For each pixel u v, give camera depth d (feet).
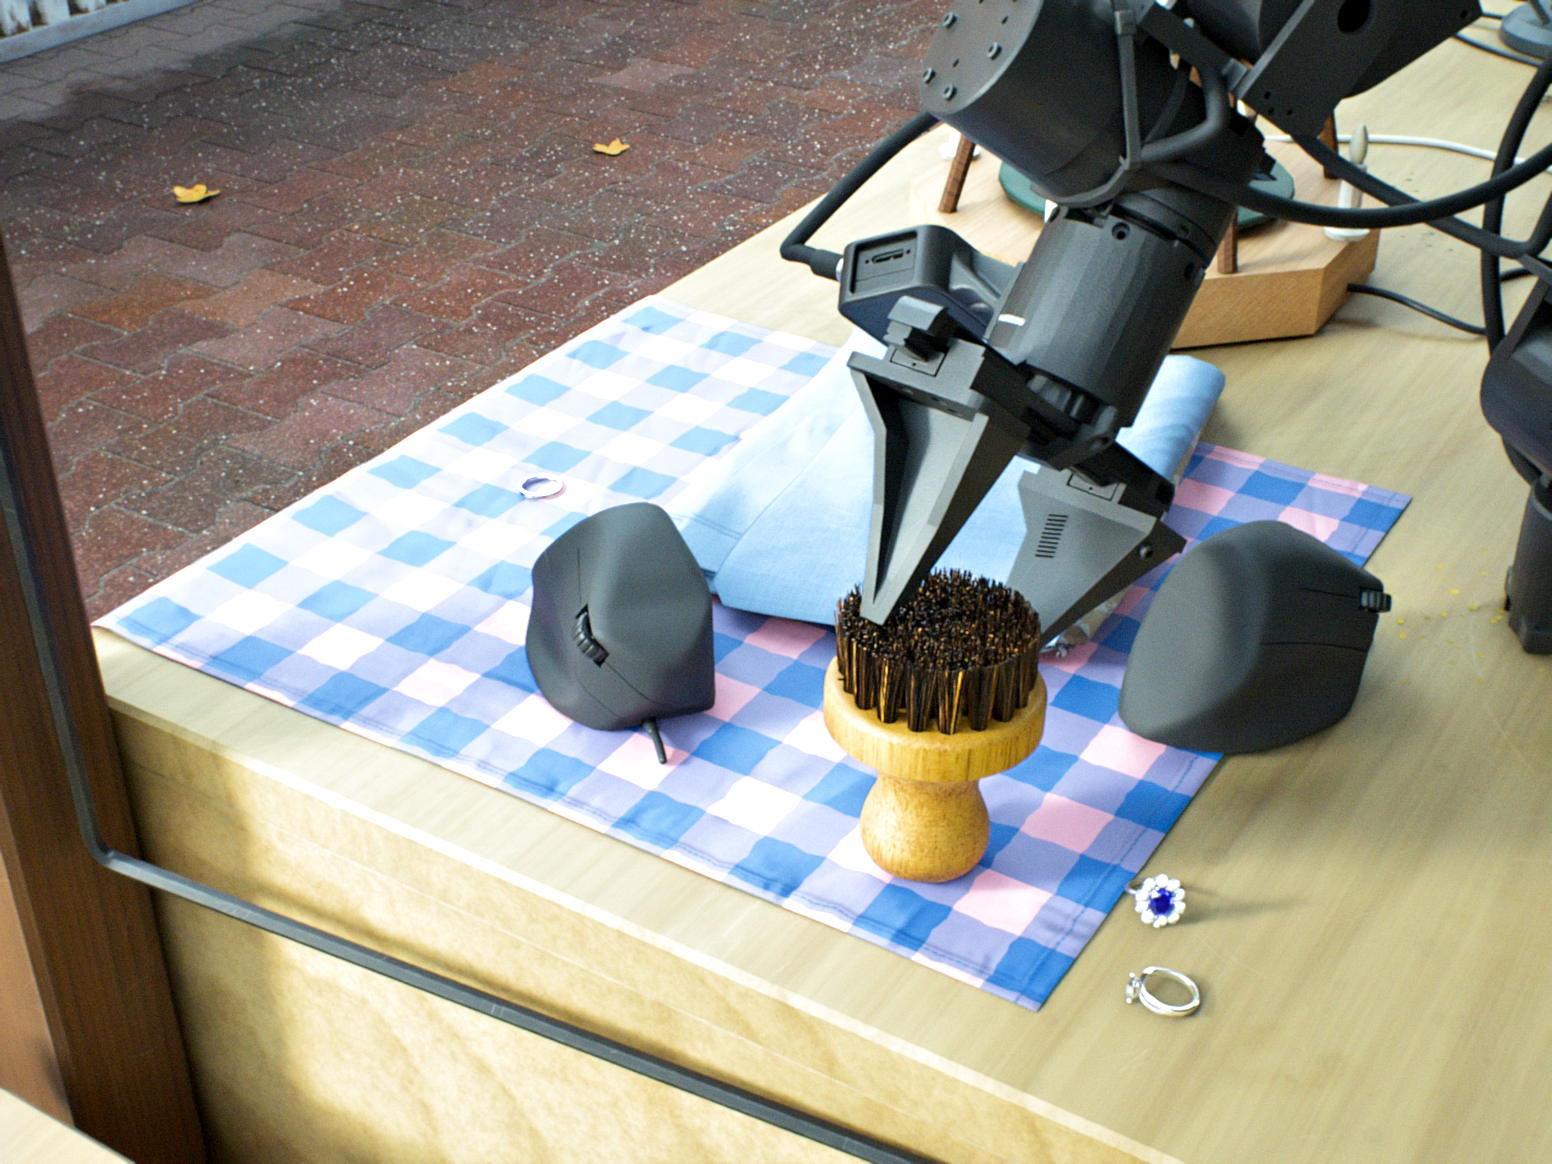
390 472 3.101
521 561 2.881
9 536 2.303
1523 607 2.693
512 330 10.348
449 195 11.999
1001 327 2.200
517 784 2.432
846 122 13.133
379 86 13.785
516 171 12.353
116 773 2.594
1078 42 2.038
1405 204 2.582
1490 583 2.832
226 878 2.655
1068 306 2.146
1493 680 2.626
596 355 3.465
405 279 10.916
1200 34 2.082
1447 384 3.377
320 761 2.480
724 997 2.181
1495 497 3.044
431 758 2.477
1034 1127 2.007
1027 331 2.162
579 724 2.538
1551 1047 2.058
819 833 2.351
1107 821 2.369
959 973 2.150
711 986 2.185
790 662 2.657
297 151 12.667
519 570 2.859
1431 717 2.555
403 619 2.750
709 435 3.214
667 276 10.943
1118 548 2.281
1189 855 2.322
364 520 2.982
